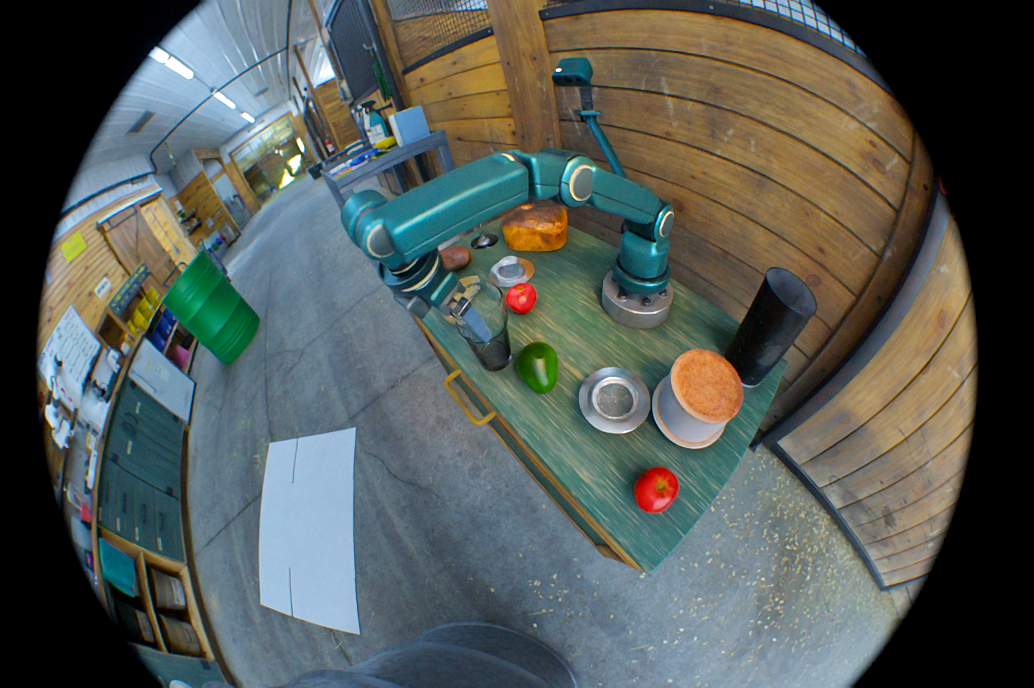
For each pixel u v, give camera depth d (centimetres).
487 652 46.2
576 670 53.0
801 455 60.4
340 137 430.9
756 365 36.8
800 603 38.3
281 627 63.7
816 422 51.4
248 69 166.6
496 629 63.5
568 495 43.6
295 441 118.1
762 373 37.3
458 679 31.2
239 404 145.2
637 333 52.7
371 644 63.4
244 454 120.4
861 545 31.1
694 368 35.5
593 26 39.9
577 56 52.6
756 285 60.8
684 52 31.2
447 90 105.5
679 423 35.1
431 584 77.1
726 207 55.6
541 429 45.9
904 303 15.0
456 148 140.9
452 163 98.4
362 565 82.6
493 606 70.7
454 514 90.8
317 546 87.3
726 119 38.0
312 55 310.3
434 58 89.6
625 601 64.2
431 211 18.9
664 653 49.4
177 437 123.1
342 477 104.2
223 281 154.8
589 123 53.7
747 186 46.0
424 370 128.6
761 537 61.2
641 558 31.6
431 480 99.2
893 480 21.2
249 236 491.6
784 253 47.3
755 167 40.7
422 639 53.2
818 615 29.6
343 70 149.2
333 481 103.6
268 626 62.7
